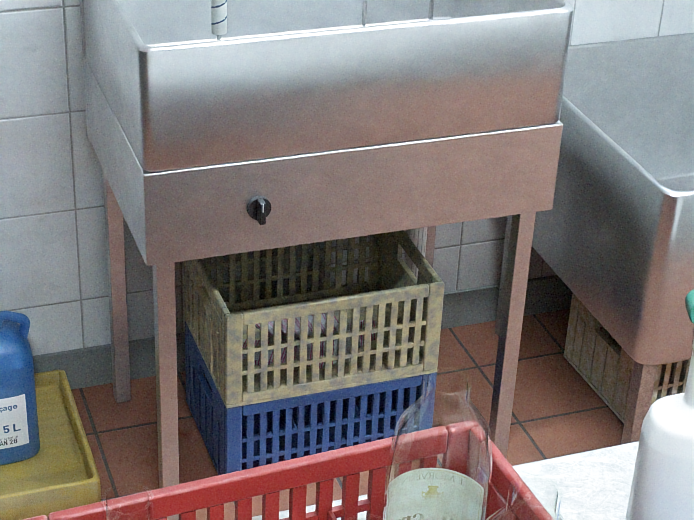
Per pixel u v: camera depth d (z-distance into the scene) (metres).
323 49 2.244
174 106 2.209
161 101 2.198
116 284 2.823
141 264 2.914
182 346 3.030
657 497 1.330
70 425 2.828
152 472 2.781
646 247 2.521
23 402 2.665
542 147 2.470
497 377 2.741
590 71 3.000
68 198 2.790
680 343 2.604
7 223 2.774
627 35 3.028
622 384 2.938
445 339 3.203
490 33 2.328
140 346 2.996
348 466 1.244
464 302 3.218
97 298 2.919
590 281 2.732
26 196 2.759
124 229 2.863
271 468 1.217
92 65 2.550
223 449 2.691
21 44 2.611
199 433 2.888
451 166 2.428
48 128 2.706
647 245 2.517
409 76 2.318
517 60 2.369
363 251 2.914
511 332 2.676
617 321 2.655
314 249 2.873
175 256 2.339
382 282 2.935
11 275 2.831
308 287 3.075
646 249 2.522
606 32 3.007
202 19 2.642
